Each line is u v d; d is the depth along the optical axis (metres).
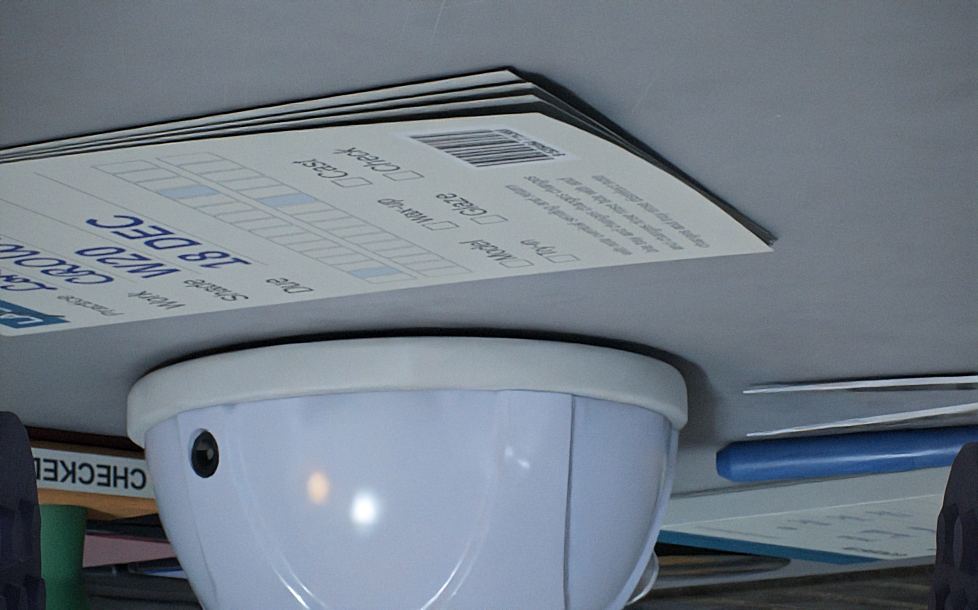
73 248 0.395
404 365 0.471
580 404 0.486
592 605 0.503
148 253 0.401
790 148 0.357
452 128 0.325
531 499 0.478
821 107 0.336
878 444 0.621
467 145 0.338
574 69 0.316
